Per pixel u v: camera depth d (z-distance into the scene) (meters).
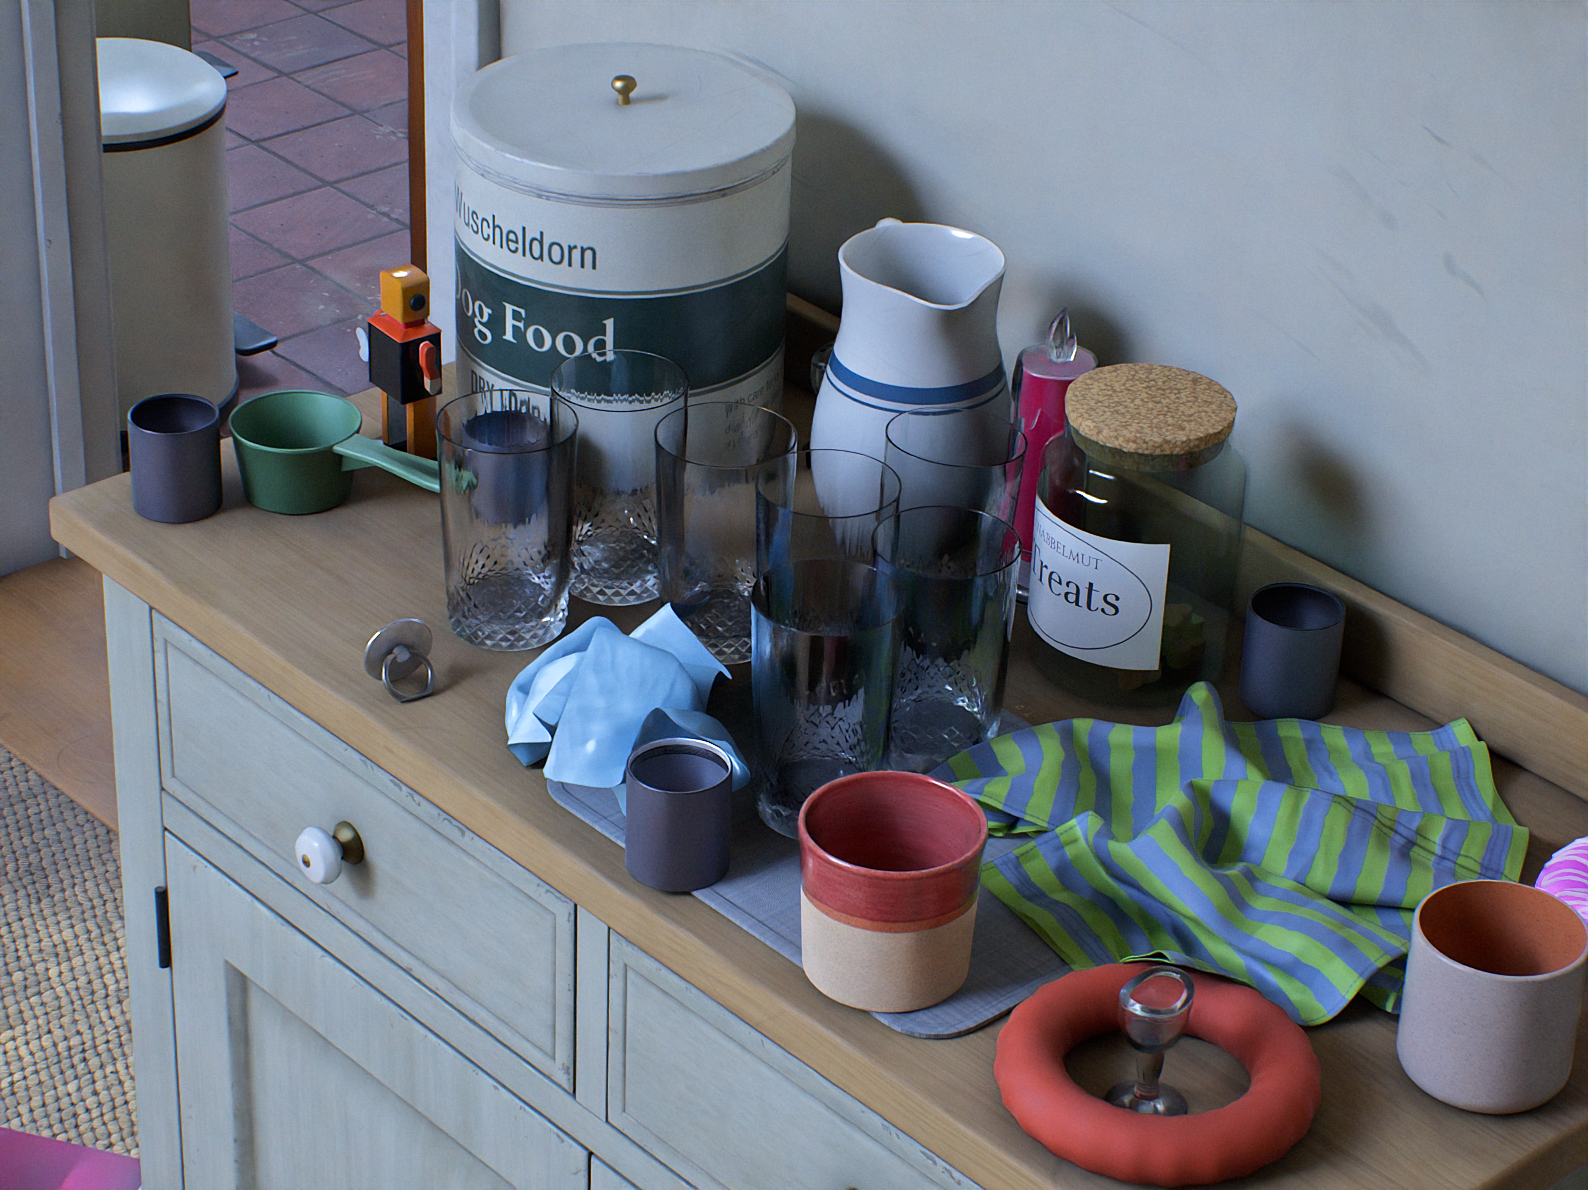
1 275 3.559
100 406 3.700
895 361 2.071
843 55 2.261
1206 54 2.036
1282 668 1.994
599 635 1.906
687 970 1.828
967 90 2.188
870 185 2.280
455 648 2.047
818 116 2.296
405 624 1.995
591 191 2.100
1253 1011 1.731
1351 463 2.050
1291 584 2.024
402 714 1.986
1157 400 1.984
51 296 3.593
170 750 2.208
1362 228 1.991
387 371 2.197
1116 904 1.840
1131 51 2.078
